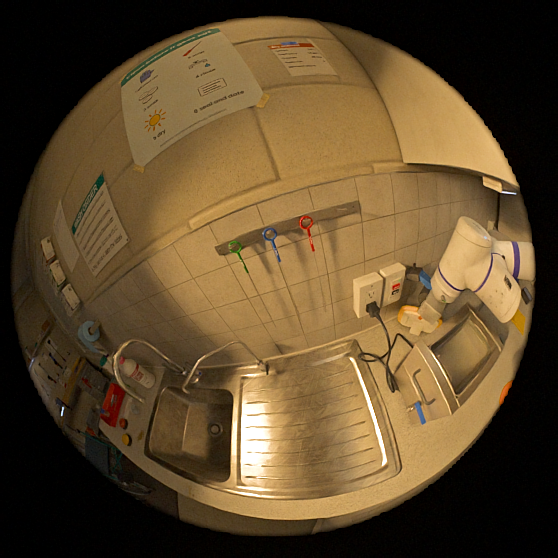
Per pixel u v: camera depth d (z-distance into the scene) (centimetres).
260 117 17.9
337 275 35.2
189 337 45.7
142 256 30.5
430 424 12.0
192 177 23.1
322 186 24.7
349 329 47.0
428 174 20.4
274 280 35.1
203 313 39.8
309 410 33.4
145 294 35.7
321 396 35.9
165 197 24.3
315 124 18.7
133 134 14.4
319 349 49.3
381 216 27.6
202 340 46.5
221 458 31.5
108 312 40.0
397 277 32.7
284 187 25.5
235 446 26.8
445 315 33.9
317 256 32.4
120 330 45.9
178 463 20.3
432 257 33.5
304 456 21.3
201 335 45.0
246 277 34.3
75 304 32.8
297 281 35.5
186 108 14.5
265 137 20.5
